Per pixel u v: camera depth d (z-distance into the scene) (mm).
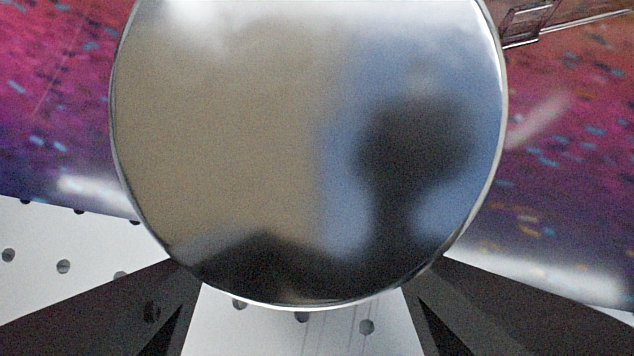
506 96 101
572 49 226
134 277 114
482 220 211
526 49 227
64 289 216
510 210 211
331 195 108
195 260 114
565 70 224
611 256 205
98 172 226
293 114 109
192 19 112
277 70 109
